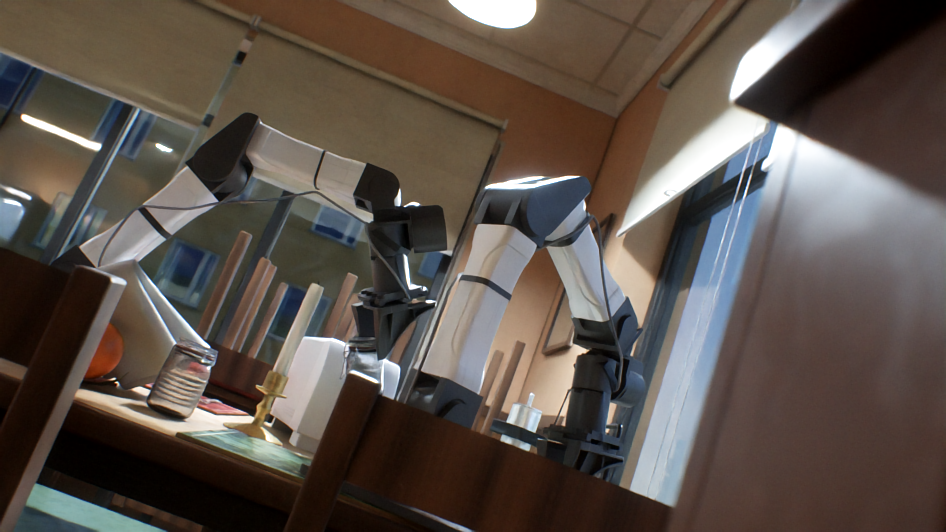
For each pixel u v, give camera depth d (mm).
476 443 598
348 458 585
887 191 197
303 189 3569
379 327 1079
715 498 223
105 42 3567
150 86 3557
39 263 547
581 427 975
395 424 599
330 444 584
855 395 177
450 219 3650
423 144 3712
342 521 724
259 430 1038
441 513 584
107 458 744
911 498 147
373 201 1095
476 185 3708
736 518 207
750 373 232
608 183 3489
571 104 3918
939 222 172
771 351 225
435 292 3767
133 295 900
